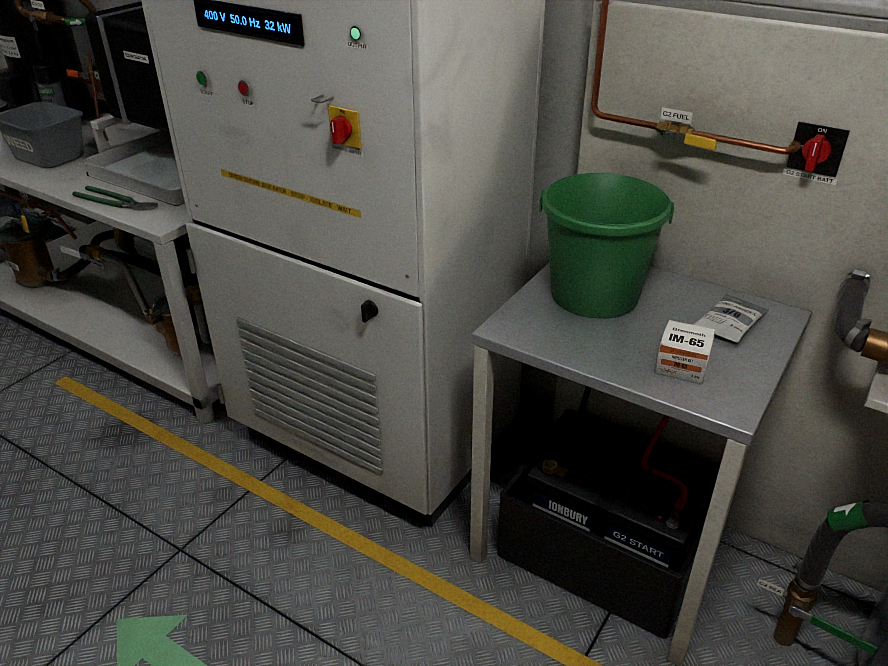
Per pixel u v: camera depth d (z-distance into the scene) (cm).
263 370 181.7
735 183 142.2
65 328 237.5
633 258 135.8
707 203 147.0
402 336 149.3
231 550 178.5
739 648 157.4
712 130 139.8
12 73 236.6
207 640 159.5
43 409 220.0
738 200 143.5
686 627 147.3
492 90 139.7
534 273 186.9
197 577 172.4
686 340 127.7
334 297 154.9
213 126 151.9
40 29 229.9
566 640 159.1
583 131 153.9
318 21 125.1
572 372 131.8
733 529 182.9
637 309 146.8
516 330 141.2
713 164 142.7
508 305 148.1
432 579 171.5
